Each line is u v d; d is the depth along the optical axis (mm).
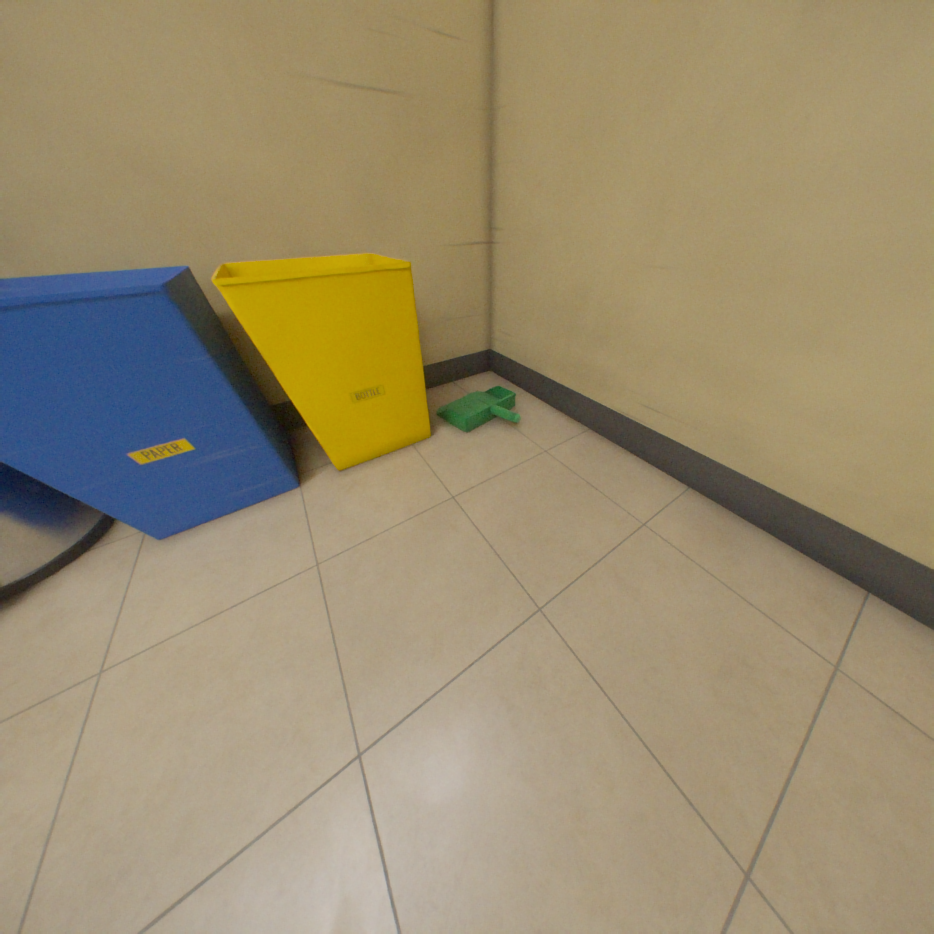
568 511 640
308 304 492
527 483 710
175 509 574
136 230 533
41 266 499
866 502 453
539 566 539
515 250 852
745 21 369
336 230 695
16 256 481
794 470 512
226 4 458
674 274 544
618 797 322
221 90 500
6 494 482
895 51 301
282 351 512
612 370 740
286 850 297
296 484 700
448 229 833
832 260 387
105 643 448
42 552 523
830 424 451
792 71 355
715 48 397
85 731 370
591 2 486
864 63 317
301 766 344
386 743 358
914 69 296
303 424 923
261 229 623
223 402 509
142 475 506
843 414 435
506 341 1068
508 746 355
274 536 599
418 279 866
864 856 290
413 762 345
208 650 440
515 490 692
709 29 395
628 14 455
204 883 283
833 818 309
